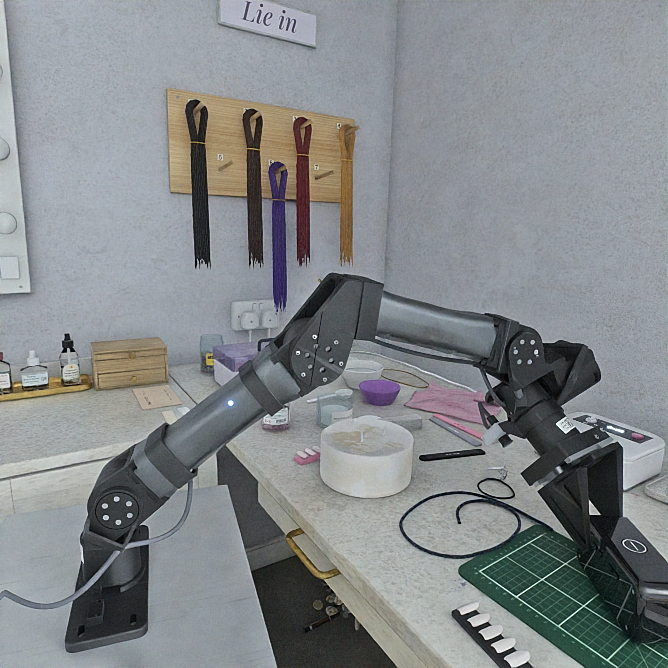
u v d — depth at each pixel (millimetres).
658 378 1002
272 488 780
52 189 1172
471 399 1178
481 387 1409
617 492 589
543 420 597
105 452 887
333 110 1522
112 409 1061
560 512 569
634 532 546
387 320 545
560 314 1178
